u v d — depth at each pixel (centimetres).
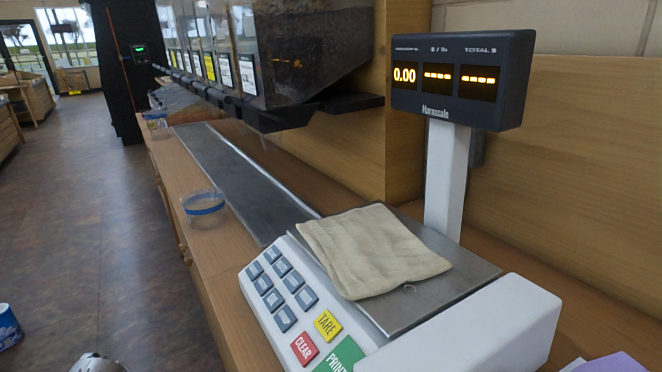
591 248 65.9
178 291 208.5
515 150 74.3
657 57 51.8
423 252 59.8
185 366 160.4
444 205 65.8
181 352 167.7
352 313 52.1
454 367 38.8
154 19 479.1
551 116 66.2
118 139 545.8
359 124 100.2
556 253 72.1
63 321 190.7
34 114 672.0
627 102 55.6
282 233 90.8
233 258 82.4
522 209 76.3
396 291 53.1
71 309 199.1
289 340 53.4
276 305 58.9
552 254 72.9
